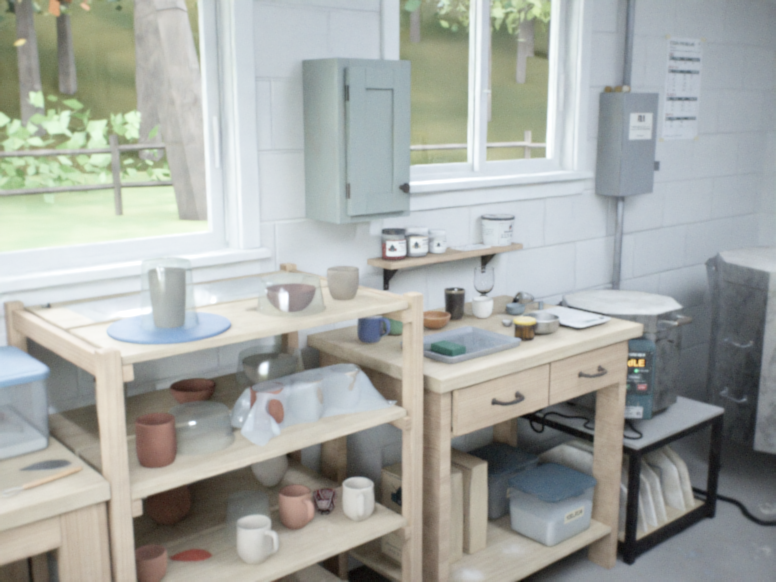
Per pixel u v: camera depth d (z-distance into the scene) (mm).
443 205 2957
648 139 3490
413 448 2213
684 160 3904
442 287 3037
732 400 3523
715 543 3147
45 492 1632
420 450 2231
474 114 3118
